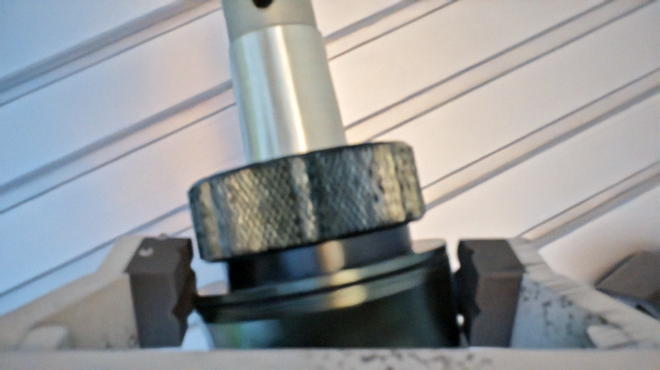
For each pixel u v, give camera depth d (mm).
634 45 265
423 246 117
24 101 231
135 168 237
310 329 99
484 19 256
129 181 236
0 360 69
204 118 241
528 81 258
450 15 254
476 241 116
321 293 98
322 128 119
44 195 232
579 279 261
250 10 120
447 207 254
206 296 108
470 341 111
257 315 100
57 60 237
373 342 100
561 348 100
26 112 231
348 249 107
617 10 277
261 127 119
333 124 121
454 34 254
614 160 264
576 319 96
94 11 235
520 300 106
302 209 102
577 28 274
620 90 277
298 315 98
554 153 260
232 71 125
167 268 104
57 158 233
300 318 98
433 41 253
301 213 102
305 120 118
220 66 241
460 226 254
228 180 106
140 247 111
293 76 118
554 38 273
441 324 109
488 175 259
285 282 101
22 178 232
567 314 97
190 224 251
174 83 239
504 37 257
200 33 240
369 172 106
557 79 260
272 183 102
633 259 256
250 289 101
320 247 106
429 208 253
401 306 102
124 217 236
